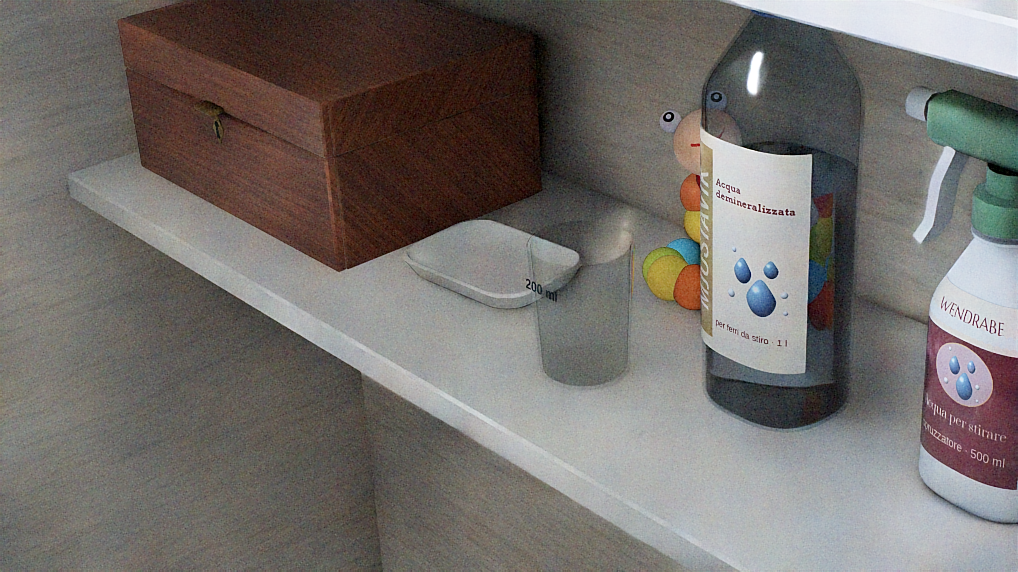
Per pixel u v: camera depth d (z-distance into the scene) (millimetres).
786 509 858
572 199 1228
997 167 792
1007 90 937
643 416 948
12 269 1358
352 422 1662
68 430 1443
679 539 848
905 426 923
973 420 818
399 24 1225
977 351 801
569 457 914
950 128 791
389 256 1157
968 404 817
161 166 1301
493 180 1205
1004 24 591
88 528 1490
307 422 1622
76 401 1439
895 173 1022
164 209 1253
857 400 951
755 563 819
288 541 1656
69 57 1331
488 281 1103
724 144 865
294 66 1153
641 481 889
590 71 1216
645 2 1145
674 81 1149
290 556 1664
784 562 818
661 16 1137
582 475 899
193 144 1244
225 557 1608
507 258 1132
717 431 929
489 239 1154
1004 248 787
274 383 1579
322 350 1605
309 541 1675
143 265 1440
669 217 1202
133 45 1267
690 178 1036
